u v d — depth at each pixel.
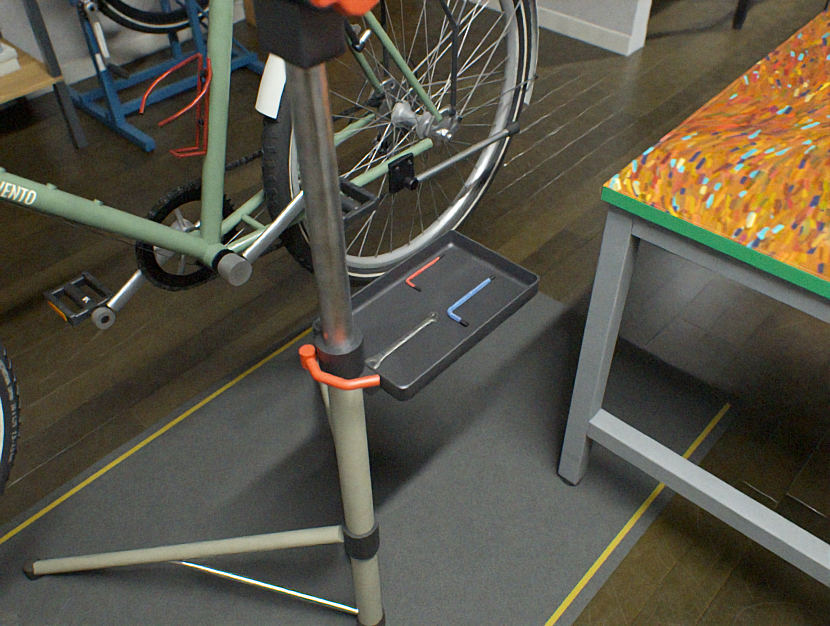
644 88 2.780
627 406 1.710
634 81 2.818
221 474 1.579
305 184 0.717
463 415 1.689
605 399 1.724
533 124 2.603
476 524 1.496
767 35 3.091
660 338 1.870
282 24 0.604
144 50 2.940
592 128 2.583
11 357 1.819
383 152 1.421
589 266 2.066
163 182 2.344
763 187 1.080
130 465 1.595
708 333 1.883
